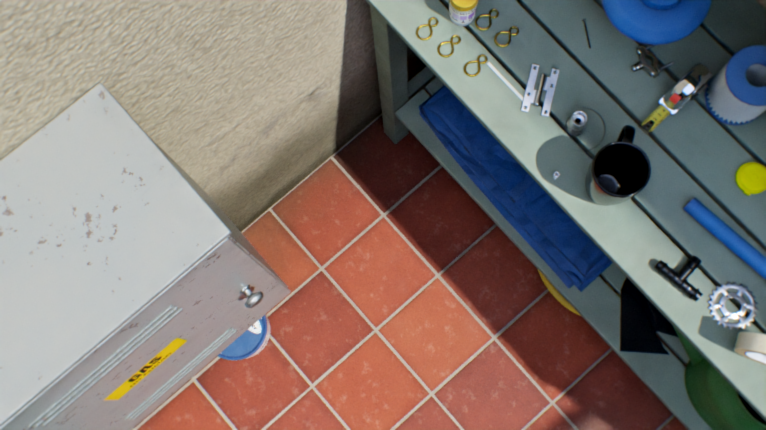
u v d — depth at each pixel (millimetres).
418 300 2276
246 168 1959
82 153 1228
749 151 1496
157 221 1209
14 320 1190
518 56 1525
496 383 2234
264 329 2162
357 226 2314
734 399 1768
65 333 1185
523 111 1508
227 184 1955
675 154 1488
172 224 1207
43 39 1089
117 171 1223
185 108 1509
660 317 1966
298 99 1849
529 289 2274
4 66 1079
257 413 2235
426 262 2294
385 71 1856
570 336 2250
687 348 1882
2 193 1221
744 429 1786
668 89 1508
